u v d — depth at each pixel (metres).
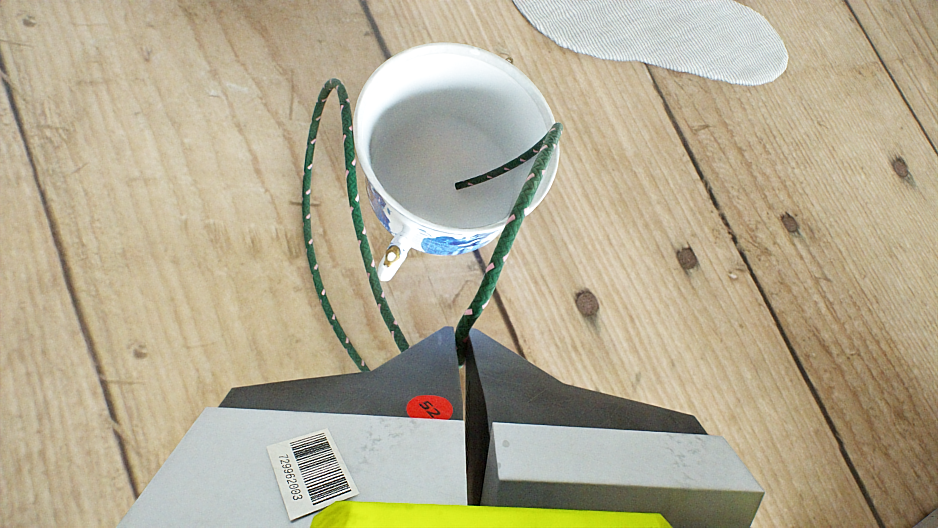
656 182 0.281
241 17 0.247
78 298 0.200
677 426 0.082
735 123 0.306
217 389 0.204
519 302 0.244
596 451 0.070
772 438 0.258
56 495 0.183
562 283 0.252
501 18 0.284
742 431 0.255
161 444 0.194
